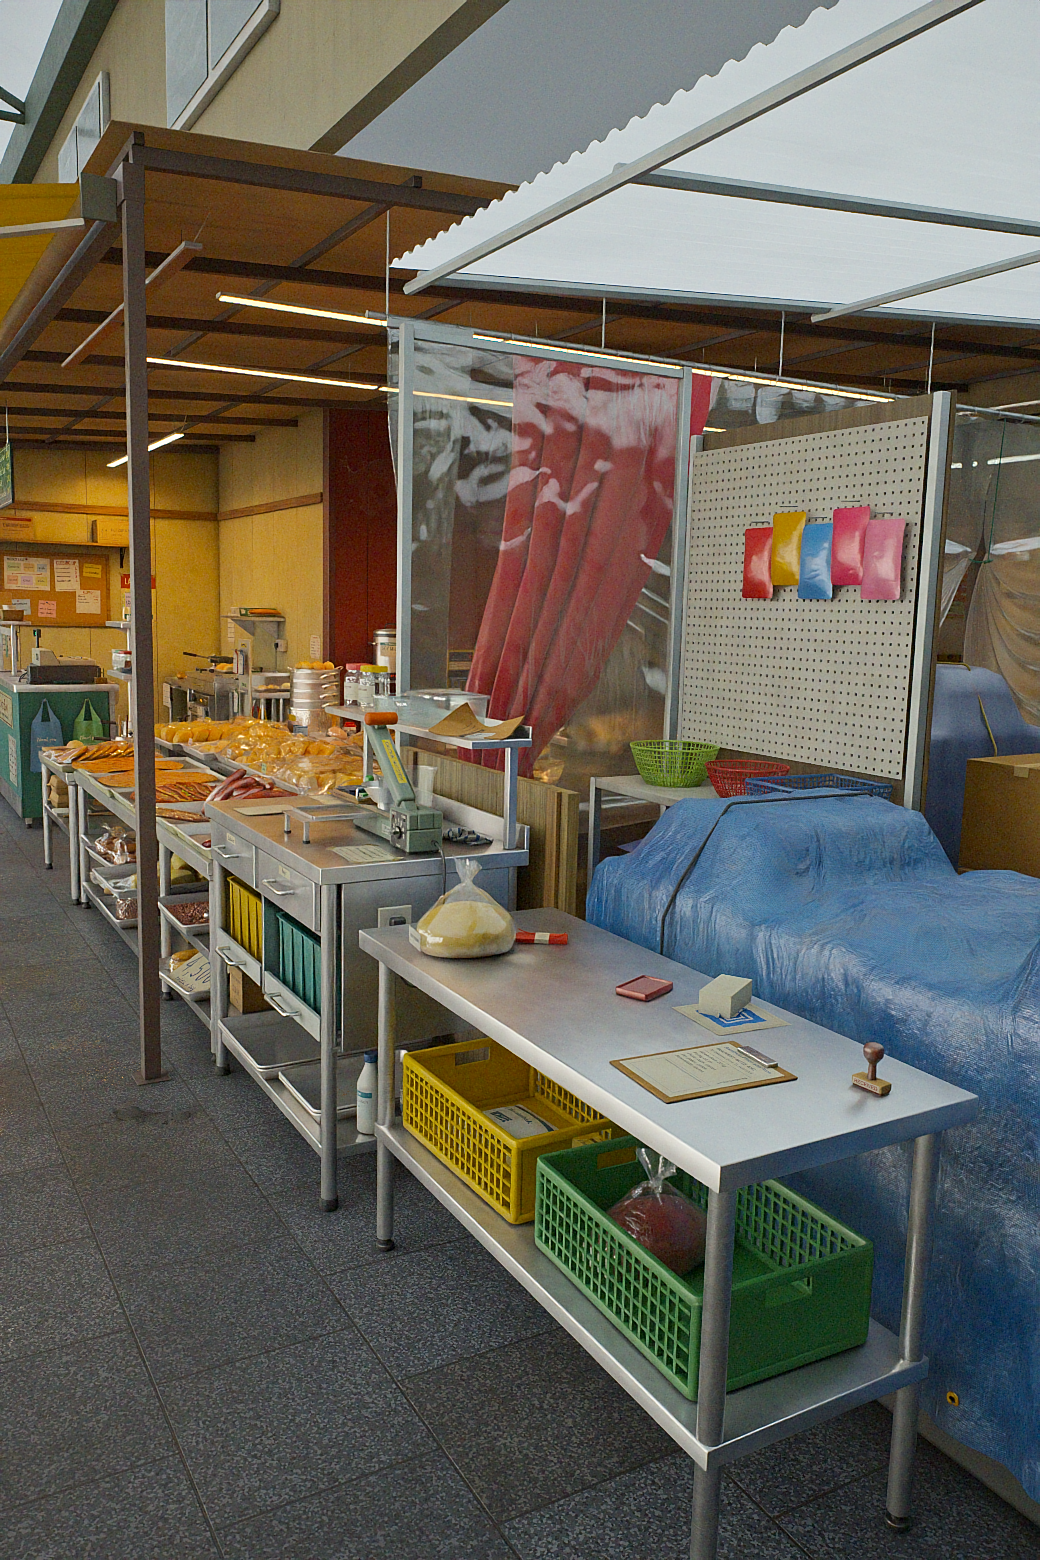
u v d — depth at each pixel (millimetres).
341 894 2748
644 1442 2090
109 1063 3721
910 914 2191
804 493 3608
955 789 3956
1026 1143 1850
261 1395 2186
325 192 3508
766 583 3716
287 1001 3014
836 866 2572
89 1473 1981
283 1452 2041
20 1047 3832
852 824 2643
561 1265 2069
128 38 5401
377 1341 2355
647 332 6094
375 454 8542
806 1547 1864
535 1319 2442
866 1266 1871
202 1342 2337
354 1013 2798
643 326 5942
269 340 6078
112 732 7586
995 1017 1898
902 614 3300
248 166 3382
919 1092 1795
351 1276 2580
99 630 10461
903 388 8232
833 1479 2012
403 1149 2529
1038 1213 1837
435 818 2885
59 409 8068
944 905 2284
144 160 3244
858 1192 2163
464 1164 2451
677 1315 1760
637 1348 1868
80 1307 2442
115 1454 2026
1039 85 2371
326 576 8527
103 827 5676
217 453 10706
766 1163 1582
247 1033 3589
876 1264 2118
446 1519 1901
